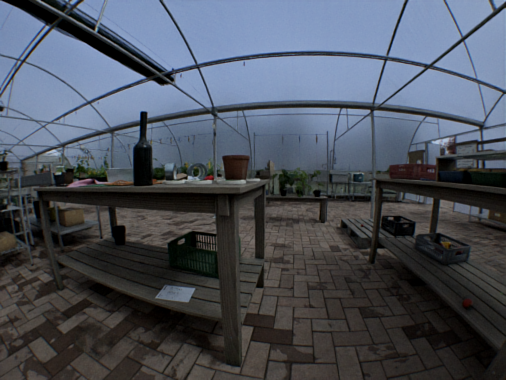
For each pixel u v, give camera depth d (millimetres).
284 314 1056
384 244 1461
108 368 551
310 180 6006
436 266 939
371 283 1284
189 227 3054
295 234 2672
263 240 1319
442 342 555
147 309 1039
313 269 1624
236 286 631
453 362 414
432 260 1025
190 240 1397
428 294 975
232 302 642
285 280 1467
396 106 2744
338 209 4490
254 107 3347
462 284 664
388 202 5433
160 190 623
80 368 488
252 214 4089
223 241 621
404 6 1252
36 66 1882
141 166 662
